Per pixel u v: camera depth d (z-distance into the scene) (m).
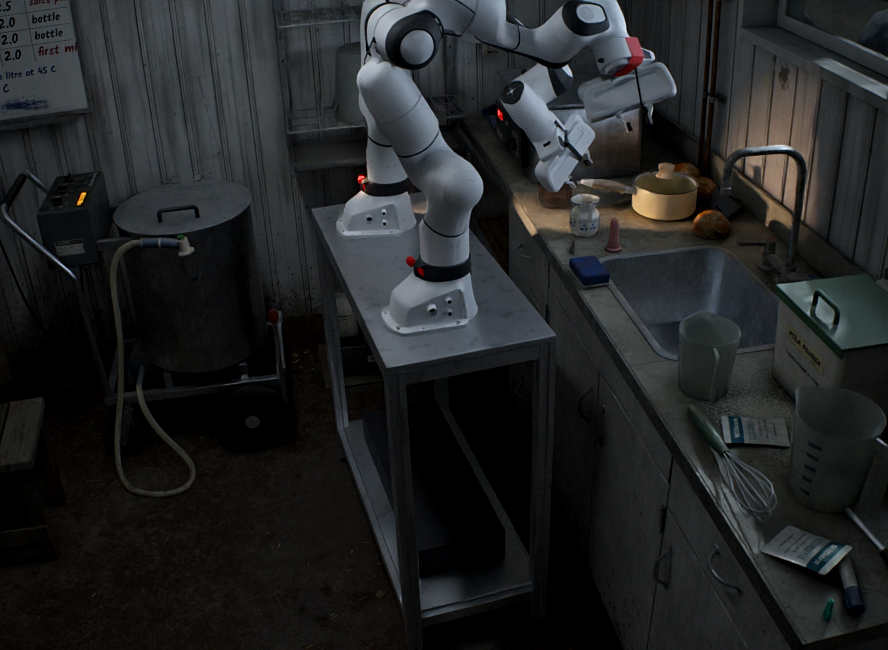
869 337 1.636
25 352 3.643
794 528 1.506
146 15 3.122
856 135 2.095
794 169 2.406
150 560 2.777
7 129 3.133
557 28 1.941
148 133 3.323
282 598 2.632
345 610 2.586
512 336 2.076
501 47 1.977
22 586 2.677
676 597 1.887
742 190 2.679
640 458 2.030
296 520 2.925
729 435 1.731
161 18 3.137
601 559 2.417
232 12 3.174
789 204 2.459
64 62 3.126
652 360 1.988
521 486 3.030
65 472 3.164
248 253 3.075
